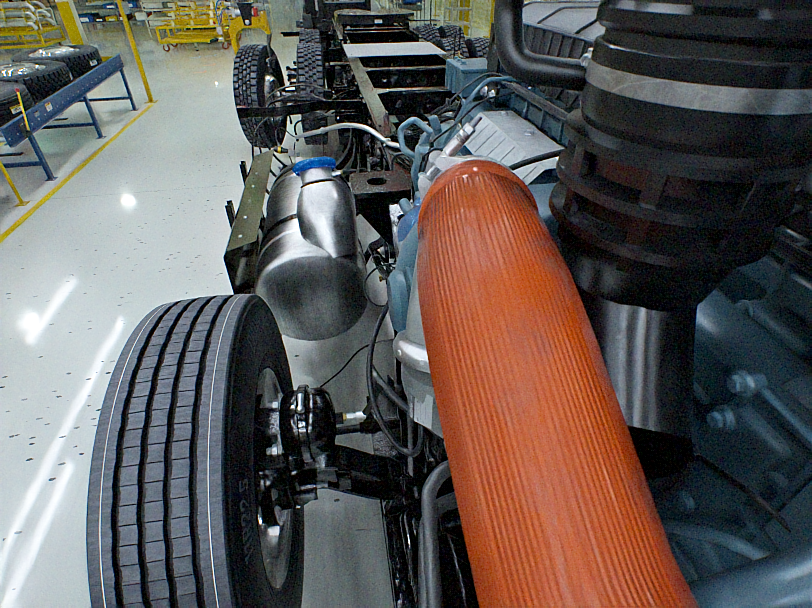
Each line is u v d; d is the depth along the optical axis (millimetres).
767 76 234
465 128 456
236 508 823
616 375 341
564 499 219
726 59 238
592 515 215
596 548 210
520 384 242
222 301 1135
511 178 401
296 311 1797
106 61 6185
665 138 268
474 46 4742
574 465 224
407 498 1230
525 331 252
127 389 869
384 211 1321
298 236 1763
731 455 367
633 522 220
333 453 1297
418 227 432
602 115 296
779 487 328
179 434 820
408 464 1160
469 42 4864
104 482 779
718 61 237
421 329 504
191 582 761
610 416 242
